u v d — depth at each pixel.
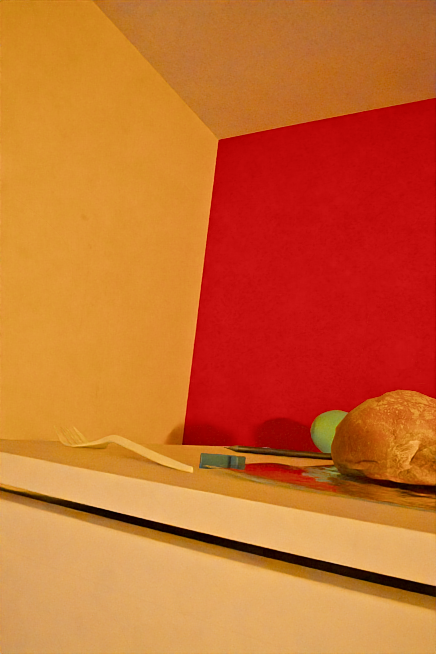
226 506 0.197
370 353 0.783
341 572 0.638
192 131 0.934
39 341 0.625
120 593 0.214
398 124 0.841
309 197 0.892
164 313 0.859
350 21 0.687
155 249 0.835
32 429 0.615
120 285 0.759
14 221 0.591
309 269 0.863
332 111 0.889
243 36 0.737
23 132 0.600
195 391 0.919
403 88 0.808
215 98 0.890
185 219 0.915
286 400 0.832
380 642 0.163
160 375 0.849
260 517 0.190
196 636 0.193
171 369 0.878
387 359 0.768
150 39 0.764
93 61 0.703
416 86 0.799
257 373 0.867
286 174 0.926
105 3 0.703
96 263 0.713
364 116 0.875
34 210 0.616
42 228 0.628
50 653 0.224
